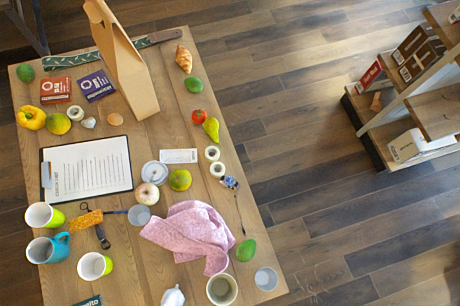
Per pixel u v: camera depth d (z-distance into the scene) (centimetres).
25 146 91.9
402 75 144.7
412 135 152.6
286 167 179.9
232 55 203.6
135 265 82.5
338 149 185.0
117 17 209.5
